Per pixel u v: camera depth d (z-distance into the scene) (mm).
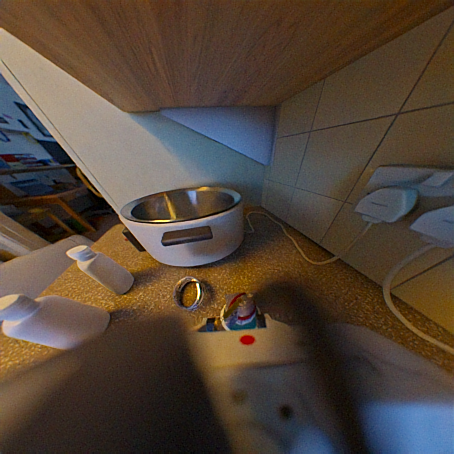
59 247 527
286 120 341
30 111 2283
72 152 362
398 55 156
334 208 279
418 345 163
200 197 390
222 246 260
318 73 215
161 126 365
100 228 2260
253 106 349
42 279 463
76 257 188
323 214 309
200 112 334
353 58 183
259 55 165
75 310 167
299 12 116
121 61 159
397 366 66
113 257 349
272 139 410
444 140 142
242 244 365
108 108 322
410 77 152
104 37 127
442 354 155
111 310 225
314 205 326
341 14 121
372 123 191
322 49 163
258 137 399
